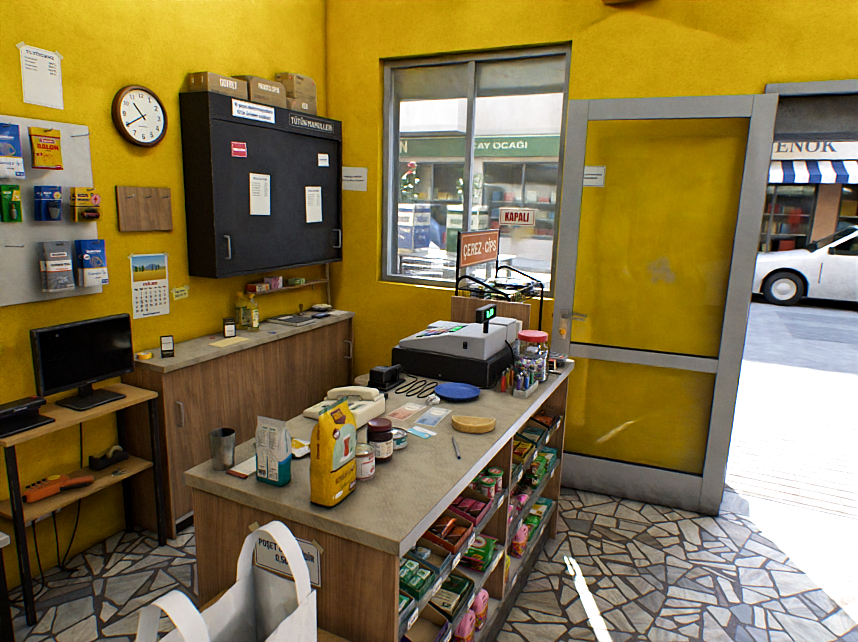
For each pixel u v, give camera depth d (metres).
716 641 2.166
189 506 2.764
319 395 3.649
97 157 2.450
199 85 2.757
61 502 2.216
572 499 3.174
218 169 2.799
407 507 1.334
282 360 3.288
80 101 2.359
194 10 2.797
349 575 1.294
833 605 2.383
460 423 1.776
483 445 1.684
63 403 2.320
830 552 2.753
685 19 2.800
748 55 2.711
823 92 2.574
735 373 2.875
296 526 1.342
